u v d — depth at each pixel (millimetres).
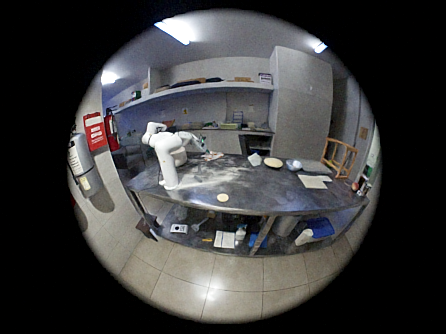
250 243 922
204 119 3129
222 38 1236
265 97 2575
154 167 921
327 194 558
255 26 795
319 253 750
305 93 1636
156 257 818
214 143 2490
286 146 2256
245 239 978
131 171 2537
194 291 564
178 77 2468
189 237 981
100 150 547
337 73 1205
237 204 556
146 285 482
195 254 945
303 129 2003
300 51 1155
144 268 650
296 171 849
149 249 882
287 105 1859
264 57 1879
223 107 2806
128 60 1133
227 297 528
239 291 583
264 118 2852
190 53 1739
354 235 615
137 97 2446
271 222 543
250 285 631
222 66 2223
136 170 2601
